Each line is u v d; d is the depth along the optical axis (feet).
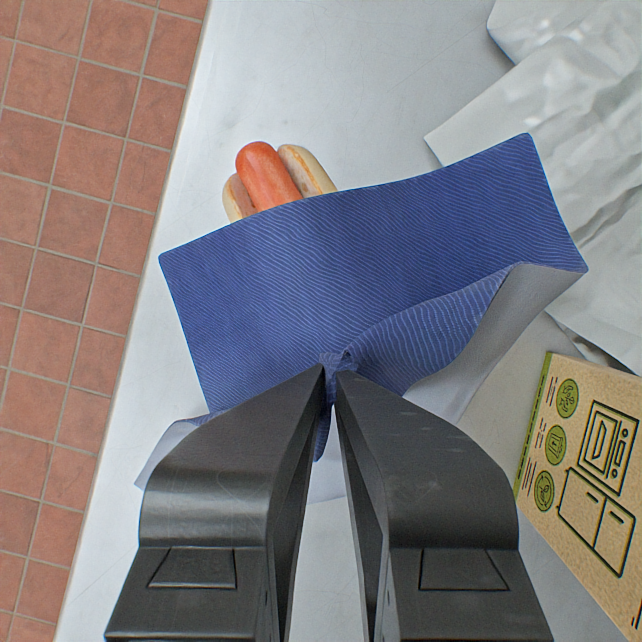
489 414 0.736
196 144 0.718
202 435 0.278
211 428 0.289
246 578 0.210
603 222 0.678
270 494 0.225
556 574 0.751
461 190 0.668
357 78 0.706
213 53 0.708
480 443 0.739
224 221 0.725
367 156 0.713
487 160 0.660
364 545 0.325
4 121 3.649
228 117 0.714
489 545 0.221
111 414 0.751
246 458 0.251
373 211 0.638
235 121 0.714
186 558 0.218
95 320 3.740
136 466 0.754
